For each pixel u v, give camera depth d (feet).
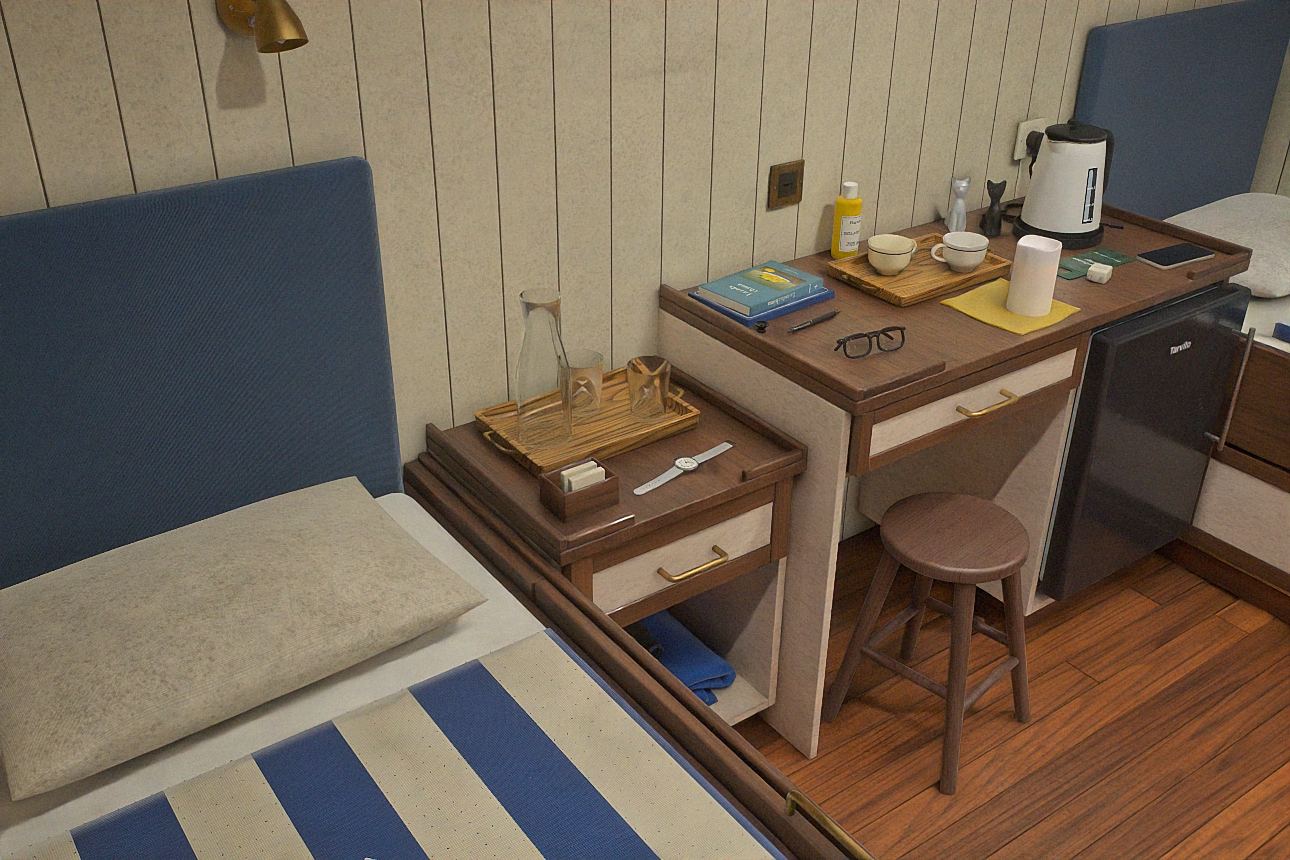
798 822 4.553
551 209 6.740
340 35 5.669
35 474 5.494
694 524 6.375
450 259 6.492
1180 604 8.911
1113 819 7.112
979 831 7.021
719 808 4.500
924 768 7.452
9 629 5.011
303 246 5.802
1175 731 7.777
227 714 4.856
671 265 7.414
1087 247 8.190
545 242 6.805
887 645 8.471
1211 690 8.097
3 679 4.797
